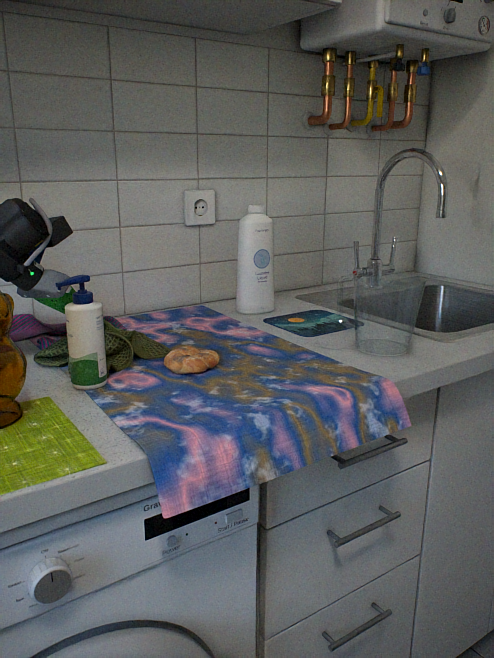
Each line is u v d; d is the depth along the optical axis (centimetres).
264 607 93.4
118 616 74.8
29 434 72.9
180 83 124.7
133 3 105.1
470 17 130.4
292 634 98.9
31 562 65.3
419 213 178.7
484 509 127.3
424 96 167.9
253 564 87.0
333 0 104.7
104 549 70.5
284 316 128.8
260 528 90.6
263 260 128.7
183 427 74.0
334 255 162.4
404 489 107.8
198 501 68.6
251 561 86.6
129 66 117.6
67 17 109.5
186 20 117.7
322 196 154.8
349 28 124.1
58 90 111.0
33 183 112.4
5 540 63.1
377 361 100.3
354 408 84.4
